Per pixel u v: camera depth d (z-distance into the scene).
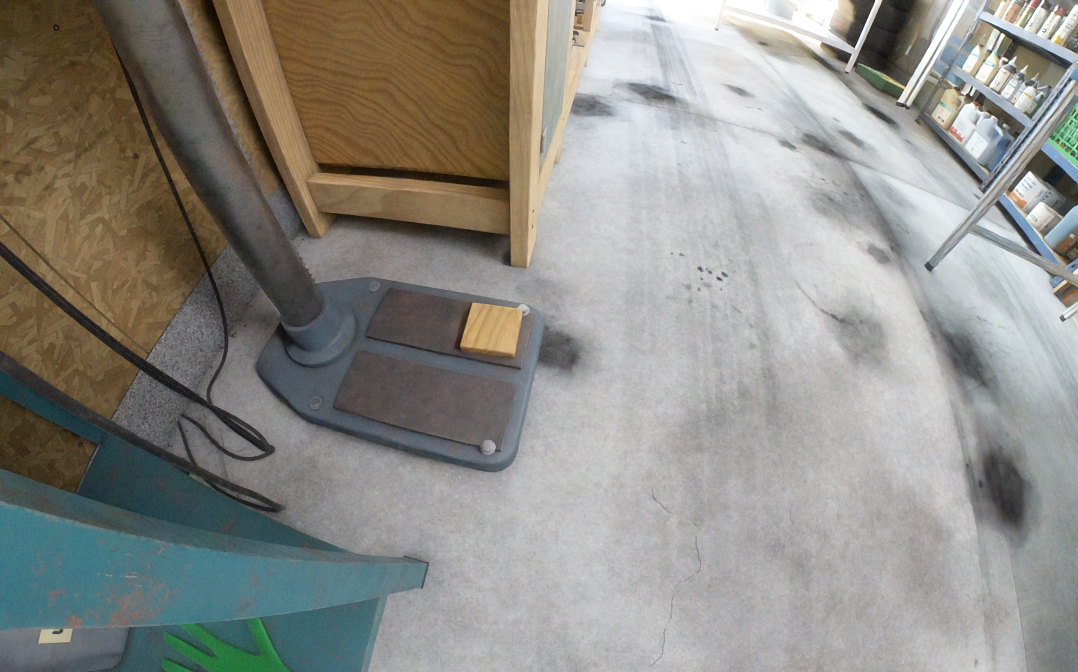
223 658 0.240
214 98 0.290
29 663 0.114
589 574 0.479
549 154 0.826
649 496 0.550
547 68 0.572
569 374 0.673
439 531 0.505
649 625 0.434
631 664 0.401
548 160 0.829
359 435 0.557
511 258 0.799
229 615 0.119
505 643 0.417
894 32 2.292
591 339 0.718
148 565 0.082
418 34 0.515
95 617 0.058
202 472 0.227
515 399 0.588
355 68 0.571
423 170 0.759
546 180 0.862
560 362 0.686
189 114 0.267
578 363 0.687
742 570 0.476
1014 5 0.987
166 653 0.228
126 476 0.335
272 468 0.531
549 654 0.410
